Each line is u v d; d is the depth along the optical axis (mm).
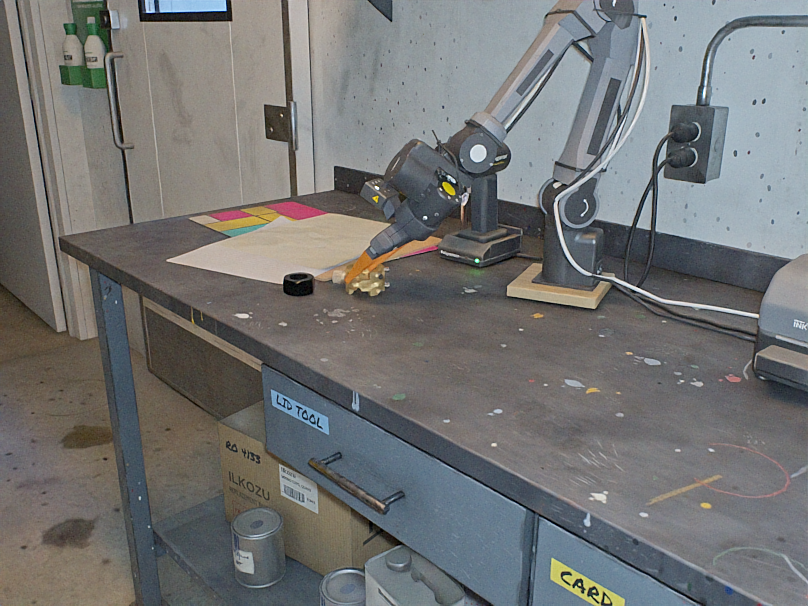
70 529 2106
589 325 1079
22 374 3037
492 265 1348
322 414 1018
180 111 2371
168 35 2319
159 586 1807
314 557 1631
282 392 1083
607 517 658
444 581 1272
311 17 1901
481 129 1068
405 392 882
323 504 1563
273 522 1605
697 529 643
